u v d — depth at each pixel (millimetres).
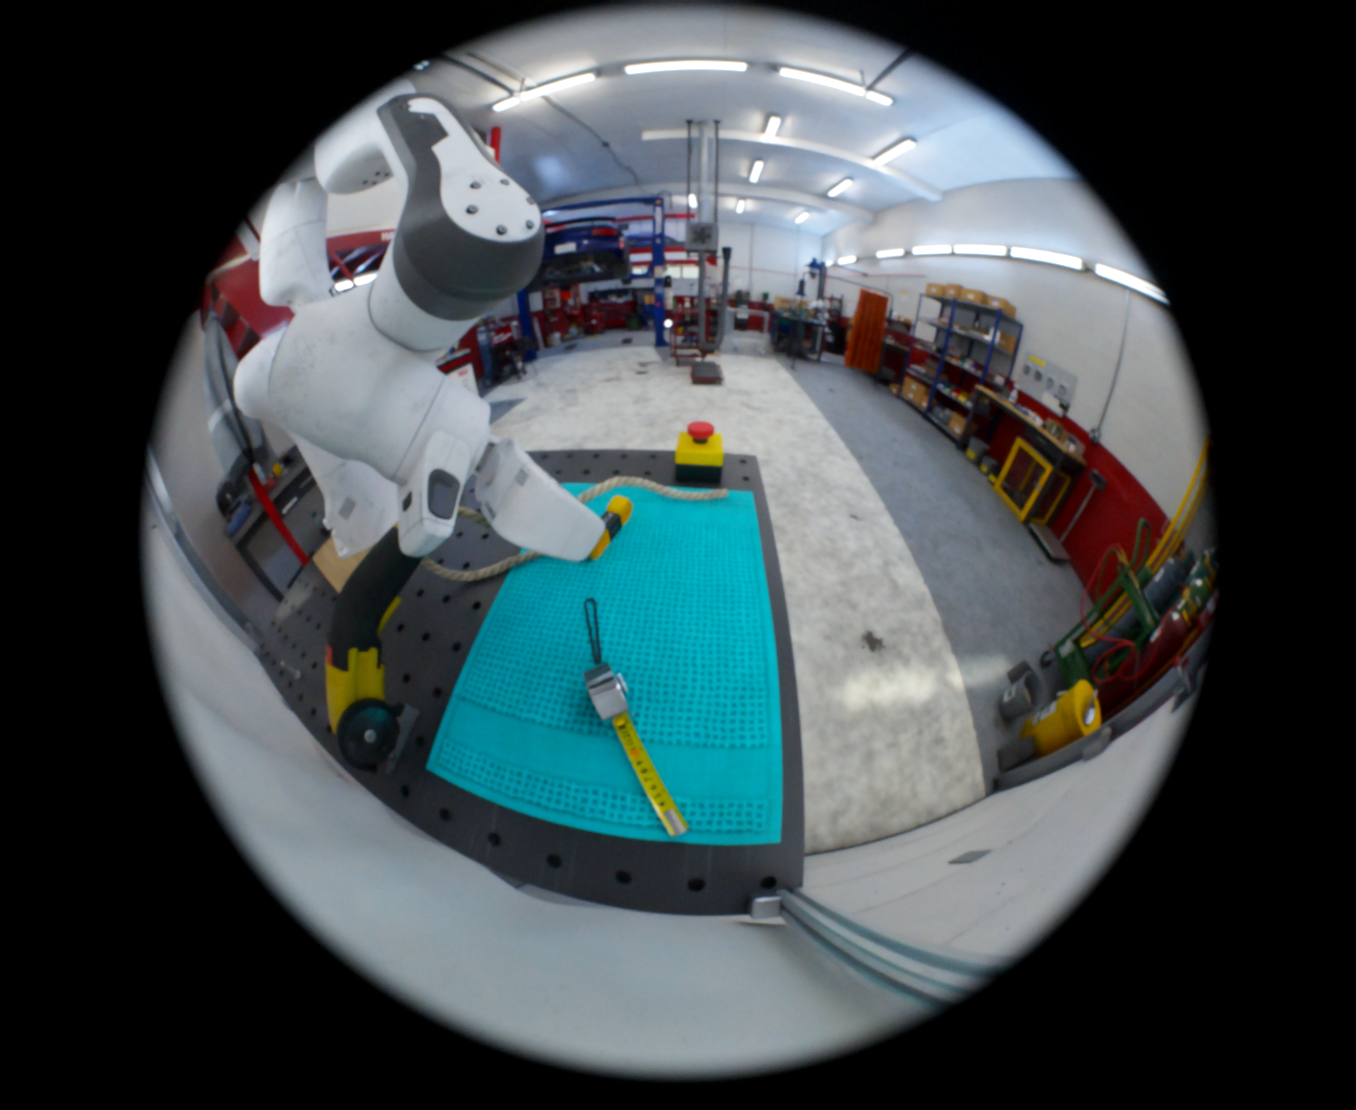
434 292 91
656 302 5377
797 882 119
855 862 401
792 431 2645
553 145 1728
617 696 196
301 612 243
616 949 57
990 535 1652
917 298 3404
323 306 61
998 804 360
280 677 155
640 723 219
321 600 268
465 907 56
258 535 654
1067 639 683
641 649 269
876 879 260
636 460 516
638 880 127
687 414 2861
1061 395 1251
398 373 122
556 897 221
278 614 224
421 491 146
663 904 113
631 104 1044
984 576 1365
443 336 140
